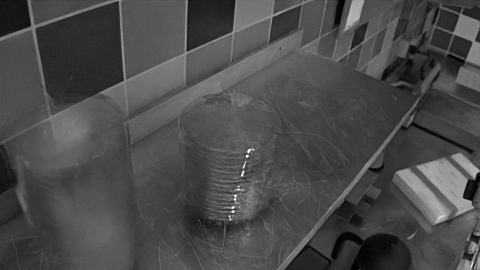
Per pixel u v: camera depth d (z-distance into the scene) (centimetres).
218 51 64.6
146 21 49.4
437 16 201.9
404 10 142.9
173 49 55.8
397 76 156.4
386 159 131.9
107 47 46.3
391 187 121.4
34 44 38.2
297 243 44.8
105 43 45.7
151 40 51.6
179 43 56.3
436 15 202.0
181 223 45.5
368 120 65.4
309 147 58.5
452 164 127.1
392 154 134.3
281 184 52.0
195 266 41.2
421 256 101.3
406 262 76.2
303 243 45.8
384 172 126.7
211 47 62.6
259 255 43.1
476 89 178.7
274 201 49.6
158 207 47.0
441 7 198.5
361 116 66.1
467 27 194.8
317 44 94.6
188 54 58.9
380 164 125.9
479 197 64.1
